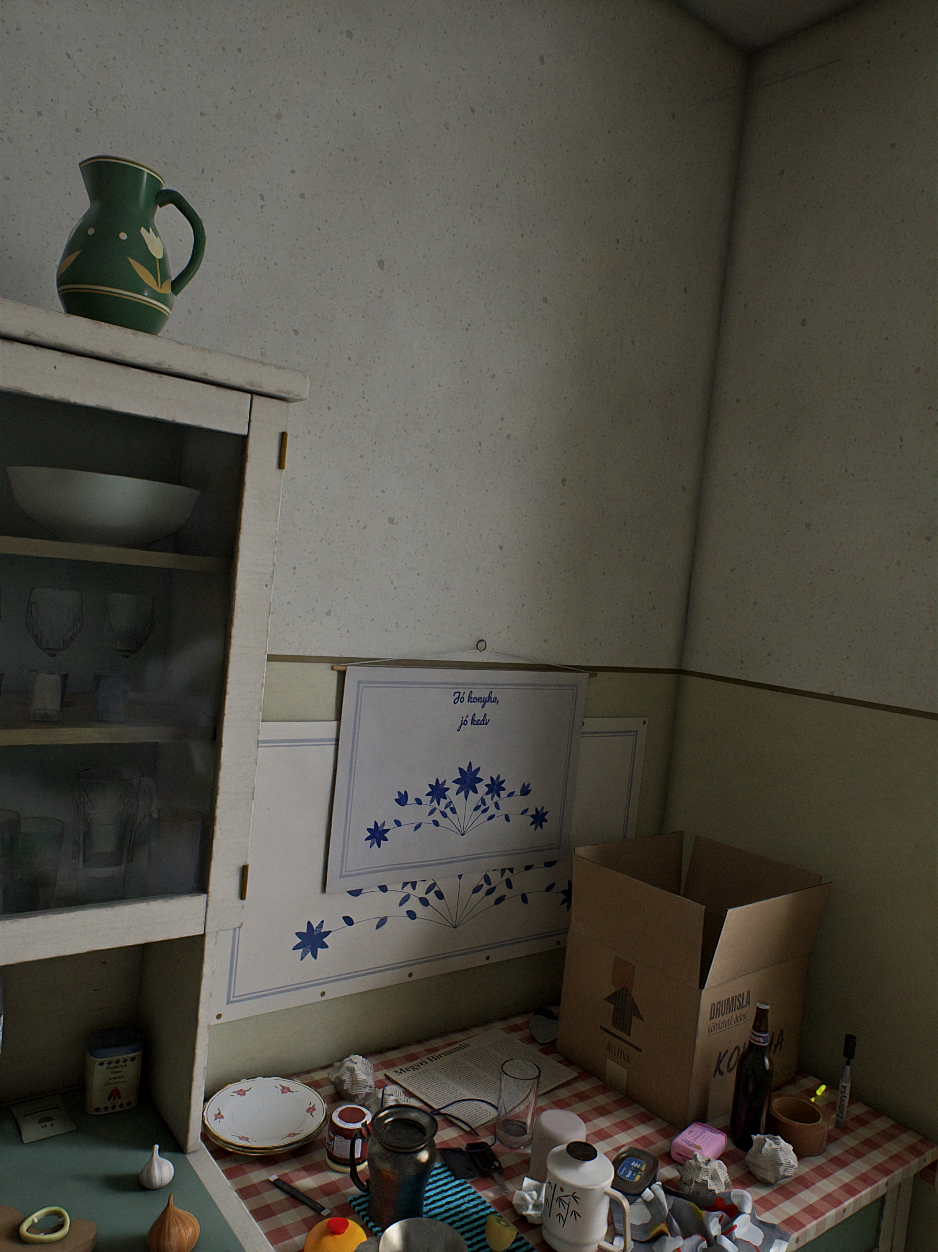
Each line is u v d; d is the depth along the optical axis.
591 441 1.874
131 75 1.274
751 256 2.018
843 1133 1.579
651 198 1.906
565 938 1.973
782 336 1.945
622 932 1.640
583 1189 1.194
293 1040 1.593
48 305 1.241
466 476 1.692
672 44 1.897
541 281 1.752
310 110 1.437
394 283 1.559
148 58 1.285
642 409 1.954
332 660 1.561
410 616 1.649
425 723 1.681
